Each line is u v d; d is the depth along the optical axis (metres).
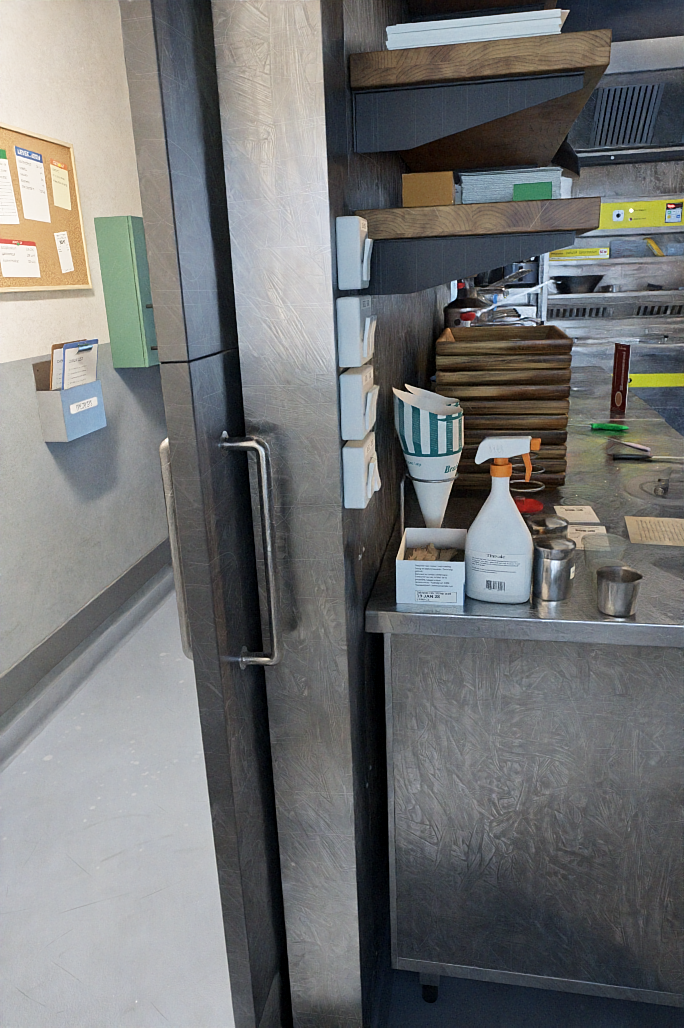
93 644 2.818
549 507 1.650
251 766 1.053
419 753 1.260
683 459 2.008
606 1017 1.447
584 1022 1.439
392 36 0.964
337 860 1.150
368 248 0.922
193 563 0.877
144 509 3.225
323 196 0.852
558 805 1.243
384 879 1.536
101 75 2.796
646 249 5.586
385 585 1.271
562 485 1.754
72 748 2.358
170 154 0.744
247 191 0.865
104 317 2.853
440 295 3.107
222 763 0.961
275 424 0.948
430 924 1.372
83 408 2.549
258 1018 1.113
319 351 0.908
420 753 1.260
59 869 1.870
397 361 1.587
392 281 1.061
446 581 1.175
